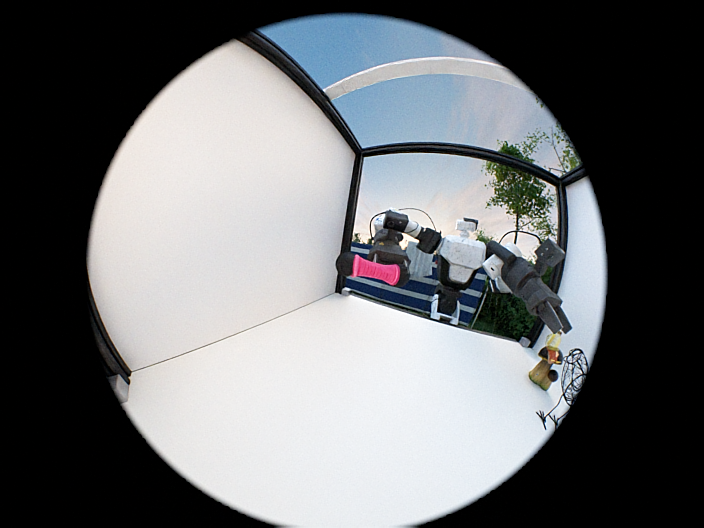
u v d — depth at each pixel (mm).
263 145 135
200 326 121
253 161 136
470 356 184
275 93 84
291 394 114
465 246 474
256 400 90
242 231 167
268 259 229
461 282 521
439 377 149
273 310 263
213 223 122
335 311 362
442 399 108
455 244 503
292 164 201
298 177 227
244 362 135
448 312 593
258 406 84
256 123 102
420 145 259
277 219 222
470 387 112
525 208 995
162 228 58
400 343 248
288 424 76
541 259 82
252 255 196
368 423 90
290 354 181
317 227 333
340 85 113
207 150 70
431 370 167
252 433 52
